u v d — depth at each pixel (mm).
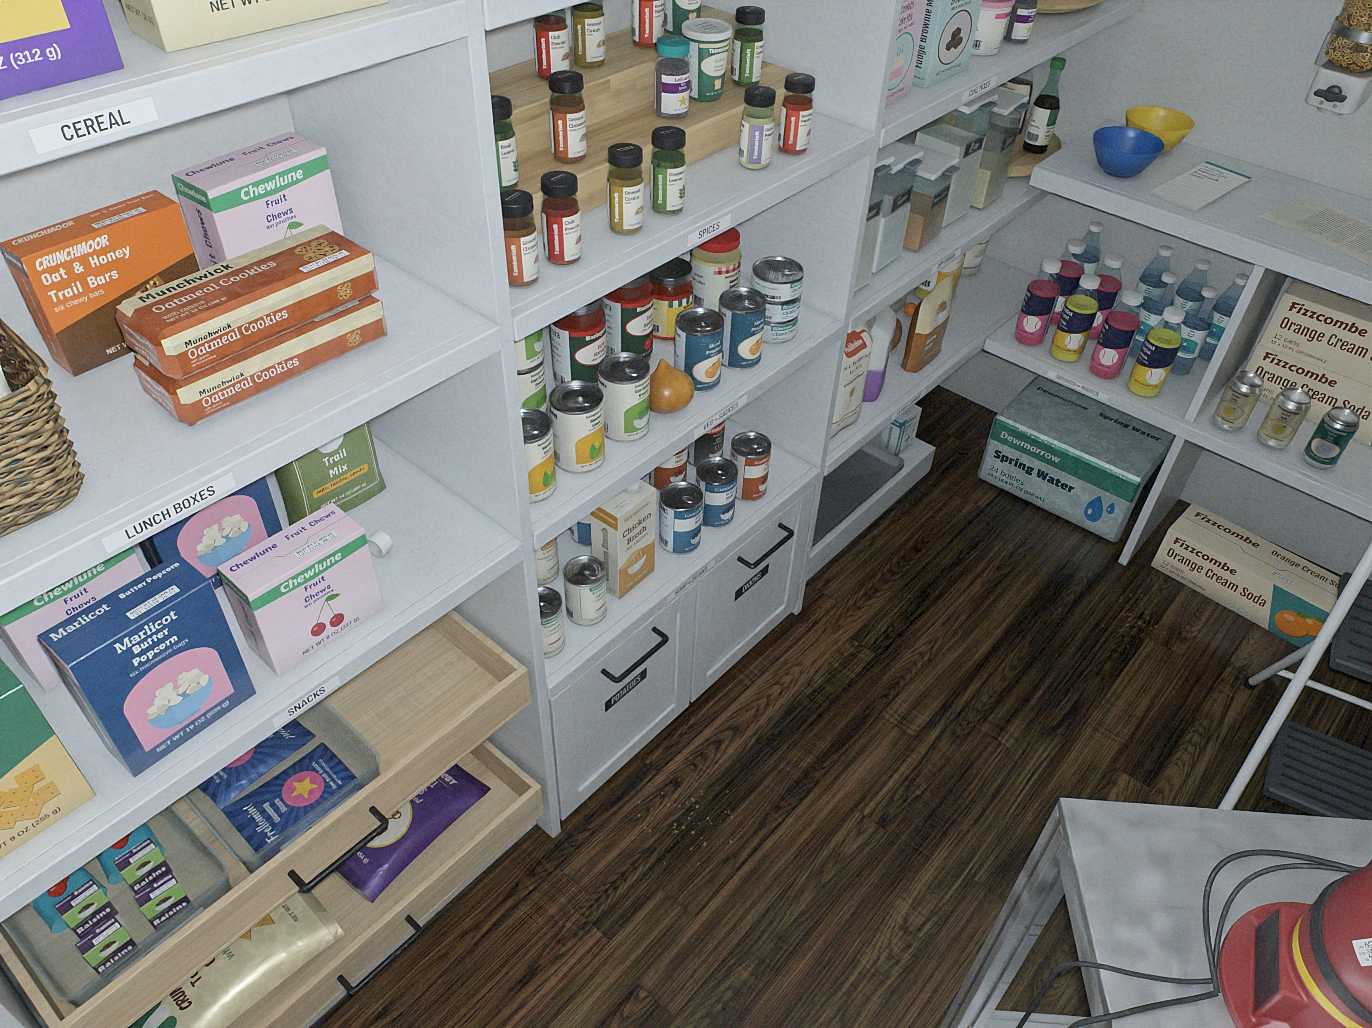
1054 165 2132
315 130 1202
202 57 790
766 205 1439
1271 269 1919
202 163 1105
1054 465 2538
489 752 1837
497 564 1358
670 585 1797
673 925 1802
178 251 1073
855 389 2075
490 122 1005
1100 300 2348
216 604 1075
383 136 1113
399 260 1224
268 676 1202
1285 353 2175
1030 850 1932
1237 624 2371
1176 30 2145
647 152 1385
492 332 1142
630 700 1901
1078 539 2562
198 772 1119
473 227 1087
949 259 2026
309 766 1472
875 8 1475
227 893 1283
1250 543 2388
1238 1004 1003
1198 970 1036
